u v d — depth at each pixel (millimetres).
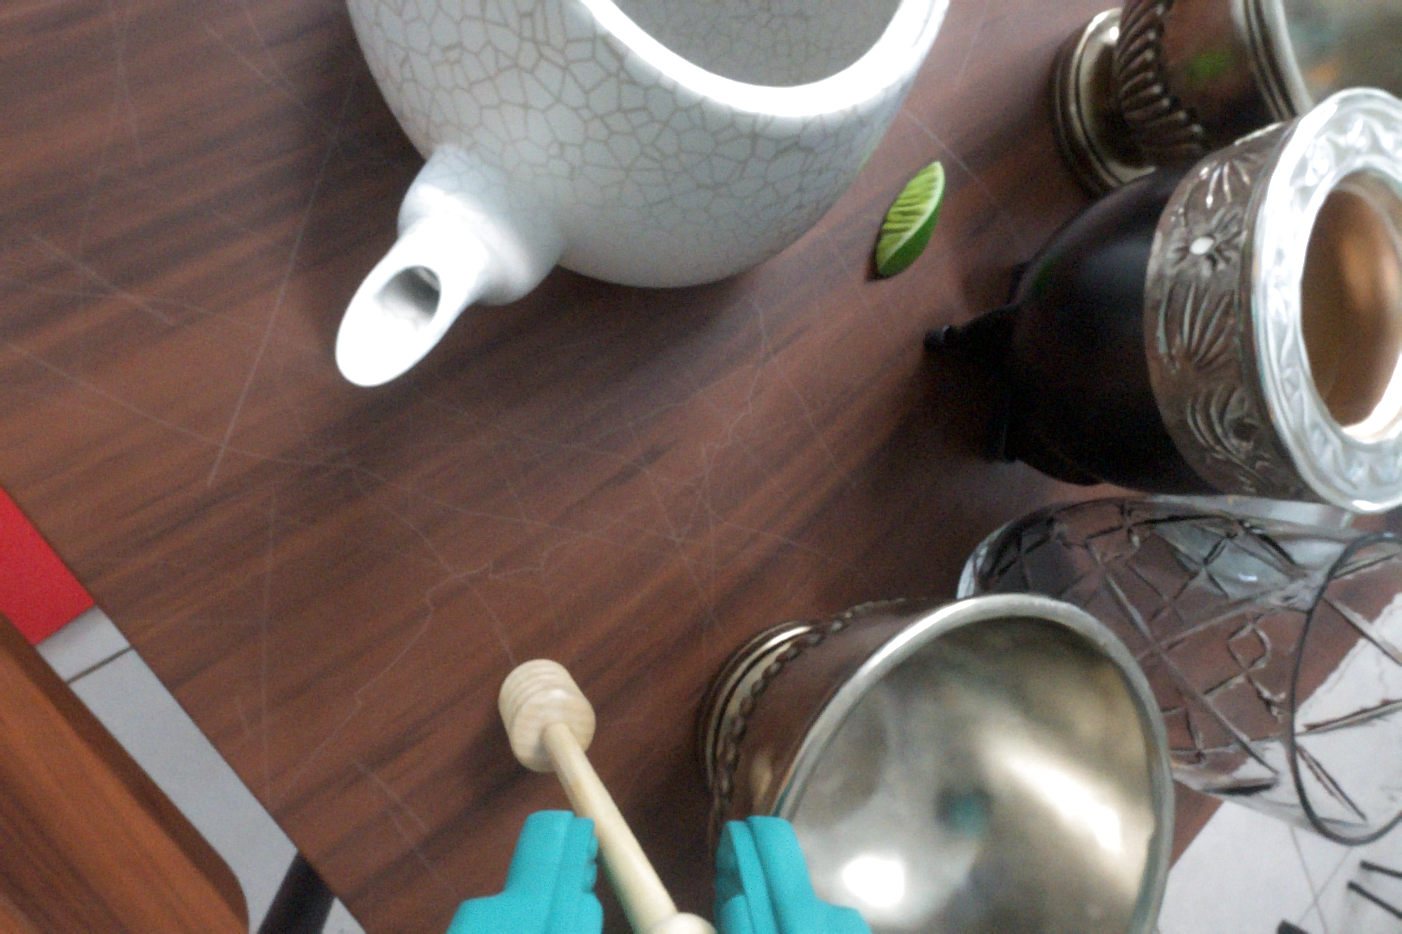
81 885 181
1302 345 138
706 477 198
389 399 164
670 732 196
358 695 163
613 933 191
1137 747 162
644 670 192
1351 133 143
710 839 150
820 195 143
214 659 151
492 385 173
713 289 198
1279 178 132
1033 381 184
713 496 199
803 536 212
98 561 142
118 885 190
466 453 171
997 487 245
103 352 142
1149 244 156
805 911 79
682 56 185
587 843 93
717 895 108
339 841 162
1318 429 141
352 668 162
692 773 199
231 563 152
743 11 189
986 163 239
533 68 108
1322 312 186
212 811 780
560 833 94
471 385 171
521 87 111
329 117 157
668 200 127
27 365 137
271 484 154
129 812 206
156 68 144
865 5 173
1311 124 136
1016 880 182
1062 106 244
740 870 89
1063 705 176
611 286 185
